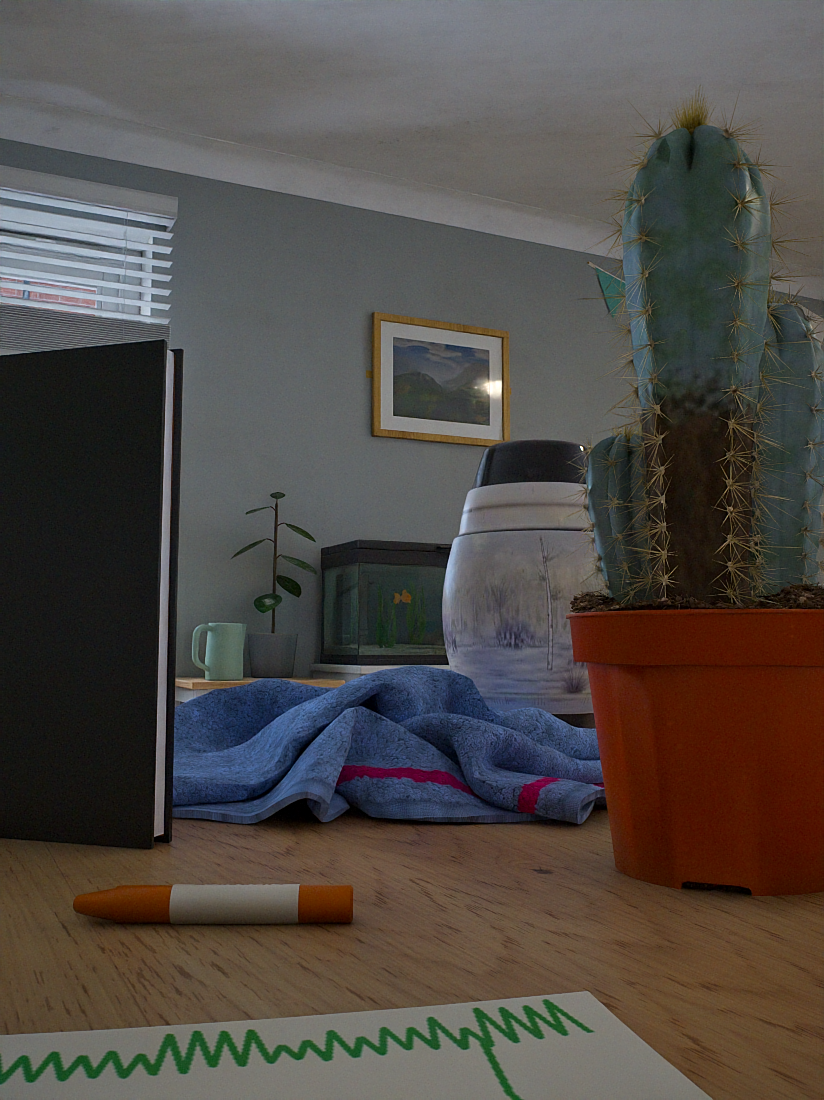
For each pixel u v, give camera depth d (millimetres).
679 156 371
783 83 2839
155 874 374
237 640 2812
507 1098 187
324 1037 215
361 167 3361
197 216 3218
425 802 486
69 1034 214
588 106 2972
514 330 3683
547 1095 188
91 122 3046
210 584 3139
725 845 346
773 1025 226
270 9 2521
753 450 357
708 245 361
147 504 433
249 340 3257
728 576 358
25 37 2637
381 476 3412
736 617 338
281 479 3264
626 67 2768
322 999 242
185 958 273
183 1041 212
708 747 347
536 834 458
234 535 3184
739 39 2634
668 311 365
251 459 3227
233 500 3191
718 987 251
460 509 3528
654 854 361
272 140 3182
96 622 436
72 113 3004
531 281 3732
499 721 563
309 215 3381
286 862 396
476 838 448
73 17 2552
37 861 395
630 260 388
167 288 3158
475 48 2685
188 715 655
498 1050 209
